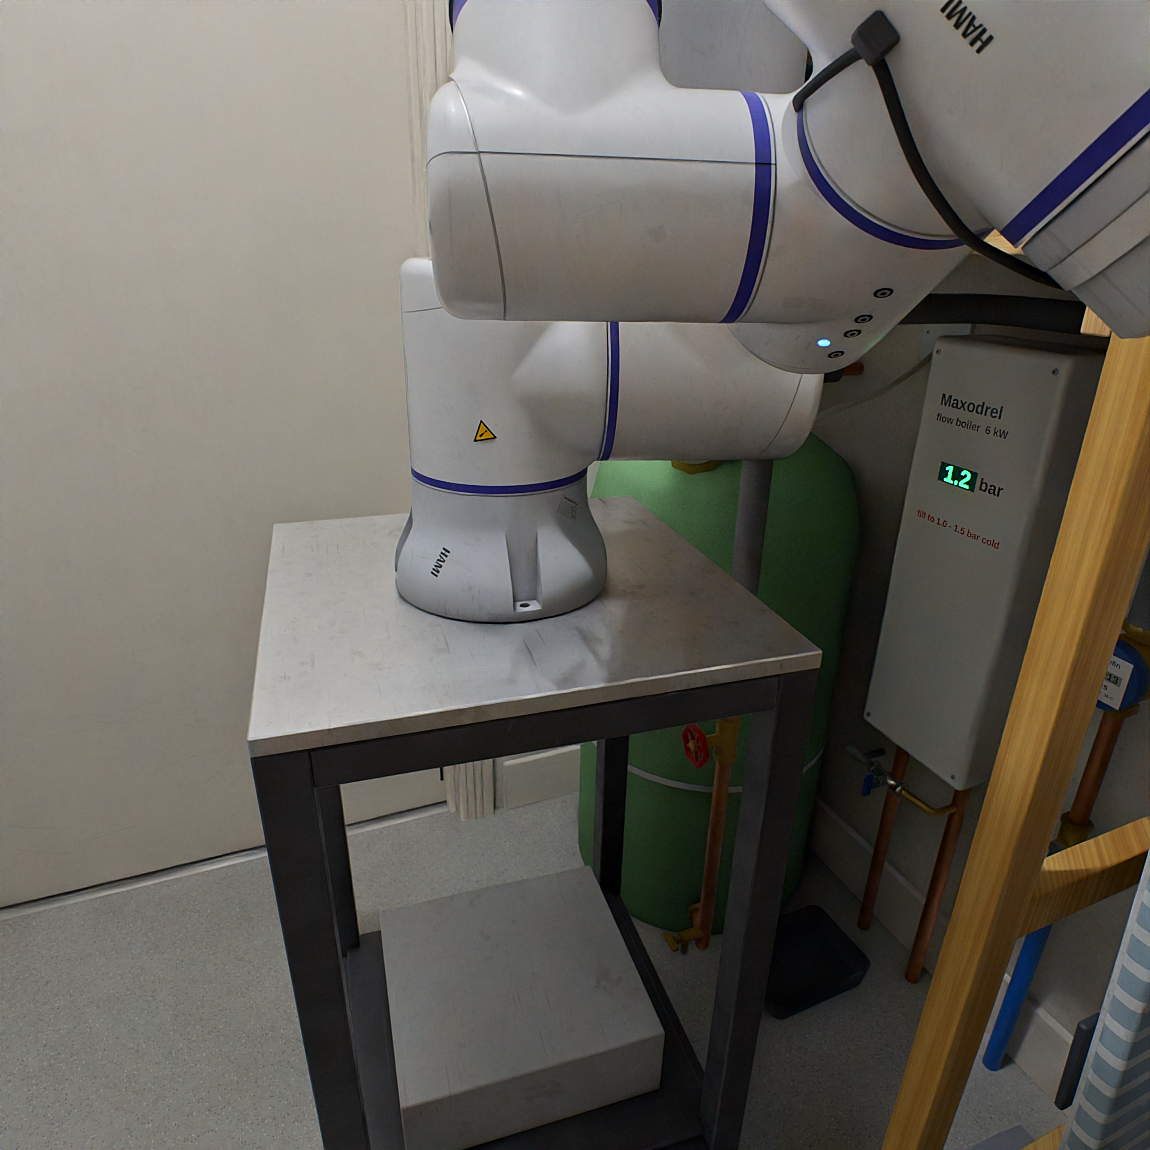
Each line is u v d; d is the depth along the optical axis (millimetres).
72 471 1183
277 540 819
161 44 1036
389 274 1258
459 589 644
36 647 1254
